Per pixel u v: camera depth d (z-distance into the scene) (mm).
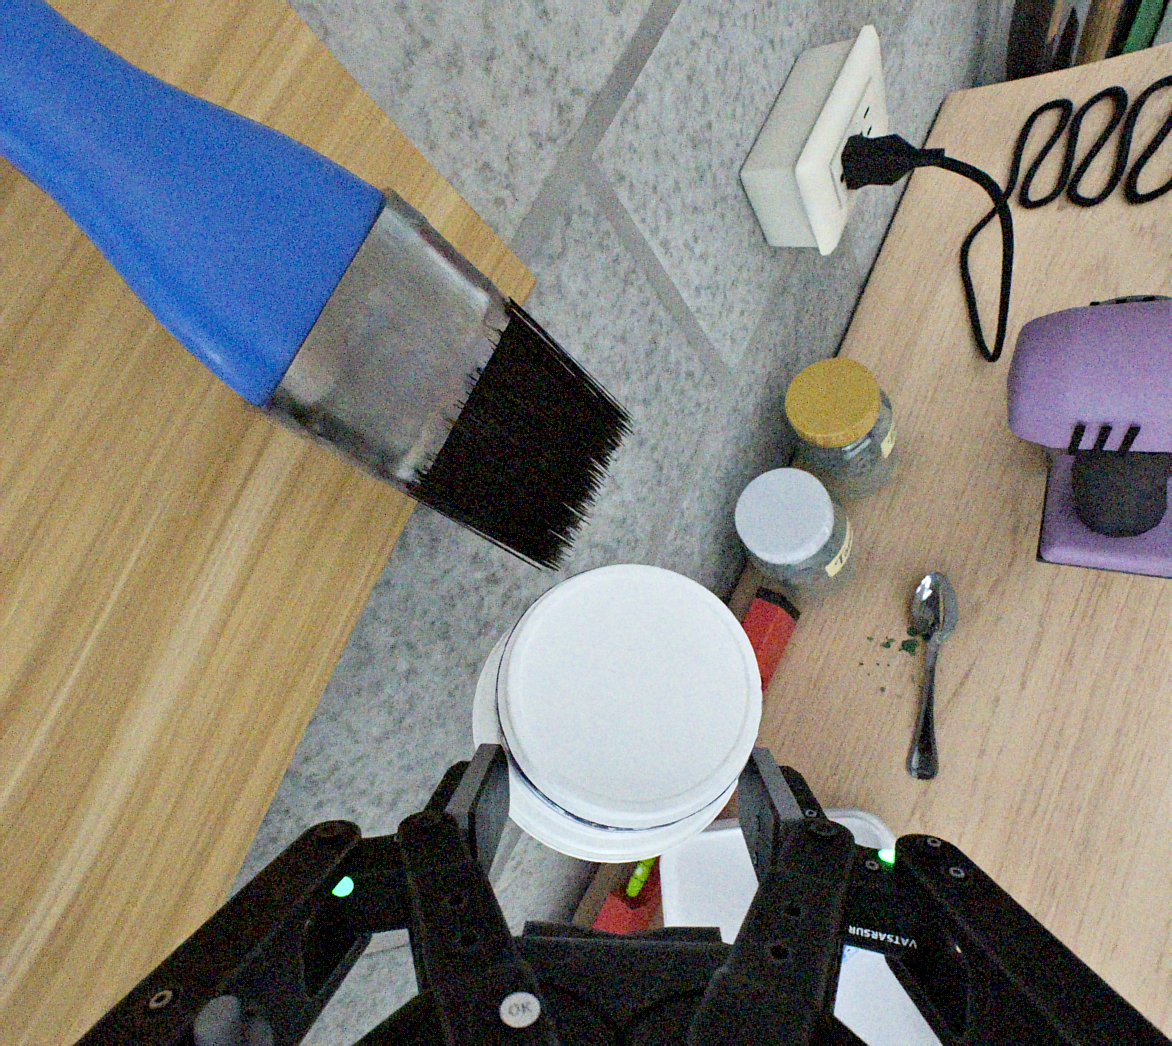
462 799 125
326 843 106
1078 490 284
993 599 387
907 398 468
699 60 284
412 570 252
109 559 140
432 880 89
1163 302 200
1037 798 336
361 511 192
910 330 485
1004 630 377
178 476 147
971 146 512
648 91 266
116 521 139
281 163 92
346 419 112
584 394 158
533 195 238
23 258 113
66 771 145
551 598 144
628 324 307
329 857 102
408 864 101
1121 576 351
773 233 368
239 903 89
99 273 122
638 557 381
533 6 210
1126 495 262
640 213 288
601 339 295
